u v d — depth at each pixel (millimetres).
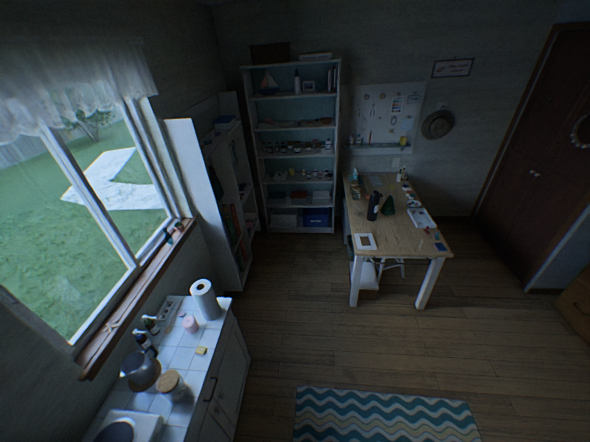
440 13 2100
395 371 1893
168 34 1600
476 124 2591
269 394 1828
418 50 2266
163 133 1551
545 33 2110
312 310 2373
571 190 1946
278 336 2186
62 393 939
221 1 2069
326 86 2494
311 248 3080
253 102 2580
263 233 3374
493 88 2386
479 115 2538
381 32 2214
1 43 706
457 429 1589
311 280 2670
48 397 890
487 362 1897
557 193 2070
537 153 2261
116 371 1190
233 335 1599
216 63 2344
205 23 2117
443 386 1790
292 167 3060
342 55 2344
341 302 2422
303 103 2610
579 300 1980
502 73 2308
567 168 1984
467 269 2641
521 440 1526
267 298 2521
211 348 1271
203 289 1285
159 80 1512
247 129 2852
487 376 1821
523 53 2205
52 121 839
